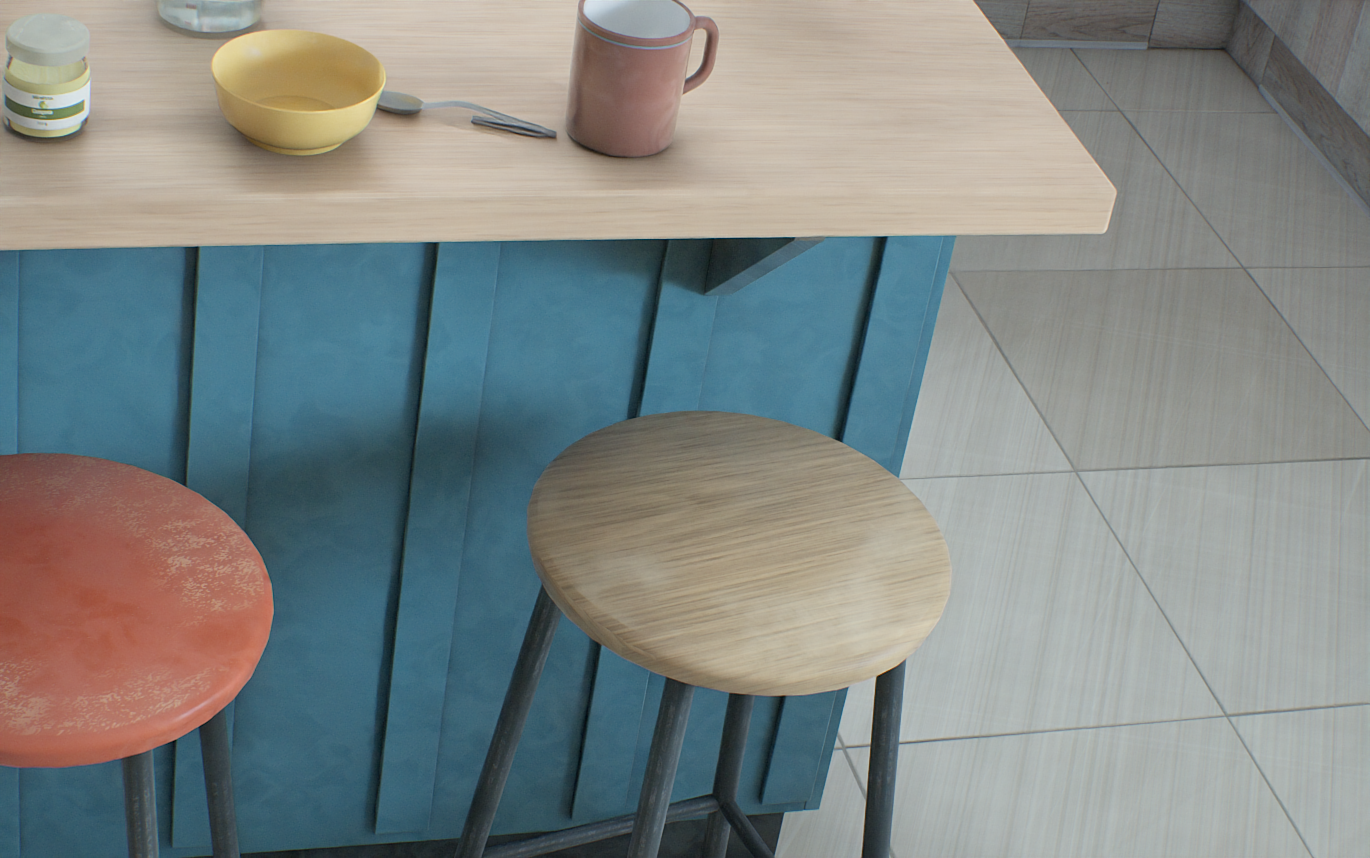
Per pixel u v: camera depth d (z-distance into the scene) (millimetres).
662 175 1831
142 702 1695
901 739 2770
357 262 2018
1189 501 3216
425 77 1897
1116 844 2683
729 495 1981
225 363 2029
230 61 1806
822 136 1914
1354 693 2949
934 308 2194
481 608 2253
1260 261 3741
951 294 3535
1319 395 3466
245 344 2024
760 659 1828
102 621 1754
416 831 2388
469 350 2084
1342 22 3838
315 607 2204
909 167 1895
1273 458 3323
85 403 2025
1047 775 2757
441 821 2389
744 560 1918
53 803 2253
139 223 1716
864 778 2711
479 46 1950
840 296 2161
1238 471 3288
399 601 2215
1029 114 1994
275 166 1763
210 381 2035
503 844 2231
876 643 1862
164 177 1731
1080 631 2970
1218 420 3377
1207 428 3357
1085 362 3443
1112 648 2953
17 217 1688
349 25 1947
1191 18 4259
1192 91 4167
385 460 2134
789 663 1831
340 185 1755
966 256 3622
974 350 3427
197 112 1808
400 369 2086
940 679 2862
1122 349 3484
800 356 2186
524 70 1929
